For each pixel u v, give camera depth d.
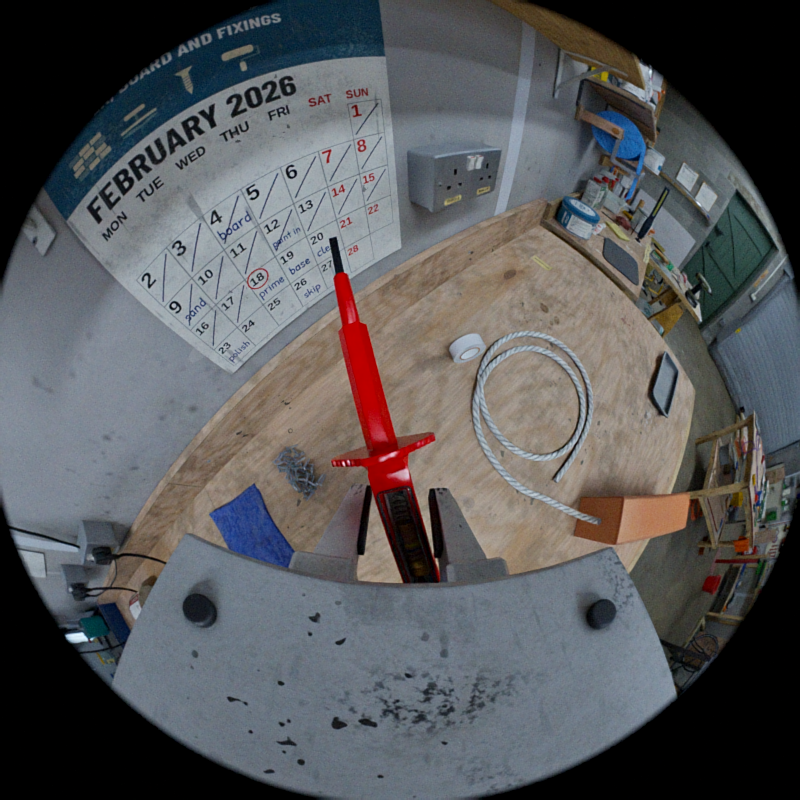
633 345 0.413
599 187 0.472
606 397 0.379
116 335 0.117
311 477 0.362
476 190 0.265
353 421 0.394
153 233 0.095
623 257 0.522
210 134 0.065
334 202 0.208
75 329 0.067
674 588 0.592
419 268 0.384
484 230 0.413
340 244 0.262
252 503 0.351
